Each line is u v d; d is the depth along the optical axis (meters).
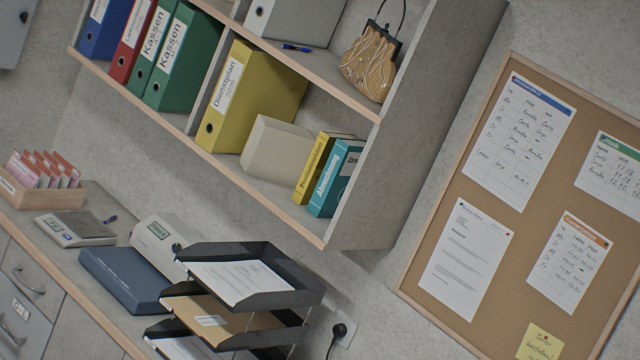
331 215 3.132
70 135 4.112
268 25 3.111
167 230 3.450
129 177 3.900
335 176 3.054
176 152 3.753
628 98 2.745
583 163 2.800
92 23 3.583
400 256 3.163
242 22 3.206
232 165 3.210
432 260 3.076
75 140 4.093
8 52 3.733
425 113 2.952
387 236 3.124
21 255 3.412
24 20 3.684
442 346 3.066
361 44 3.069
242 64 3.152
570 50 2.847
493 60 2.989
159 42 3.380
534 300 2.876
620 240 2.733
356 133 3.264
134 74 3.449
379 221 3.058
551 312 2.845
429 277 3.081
